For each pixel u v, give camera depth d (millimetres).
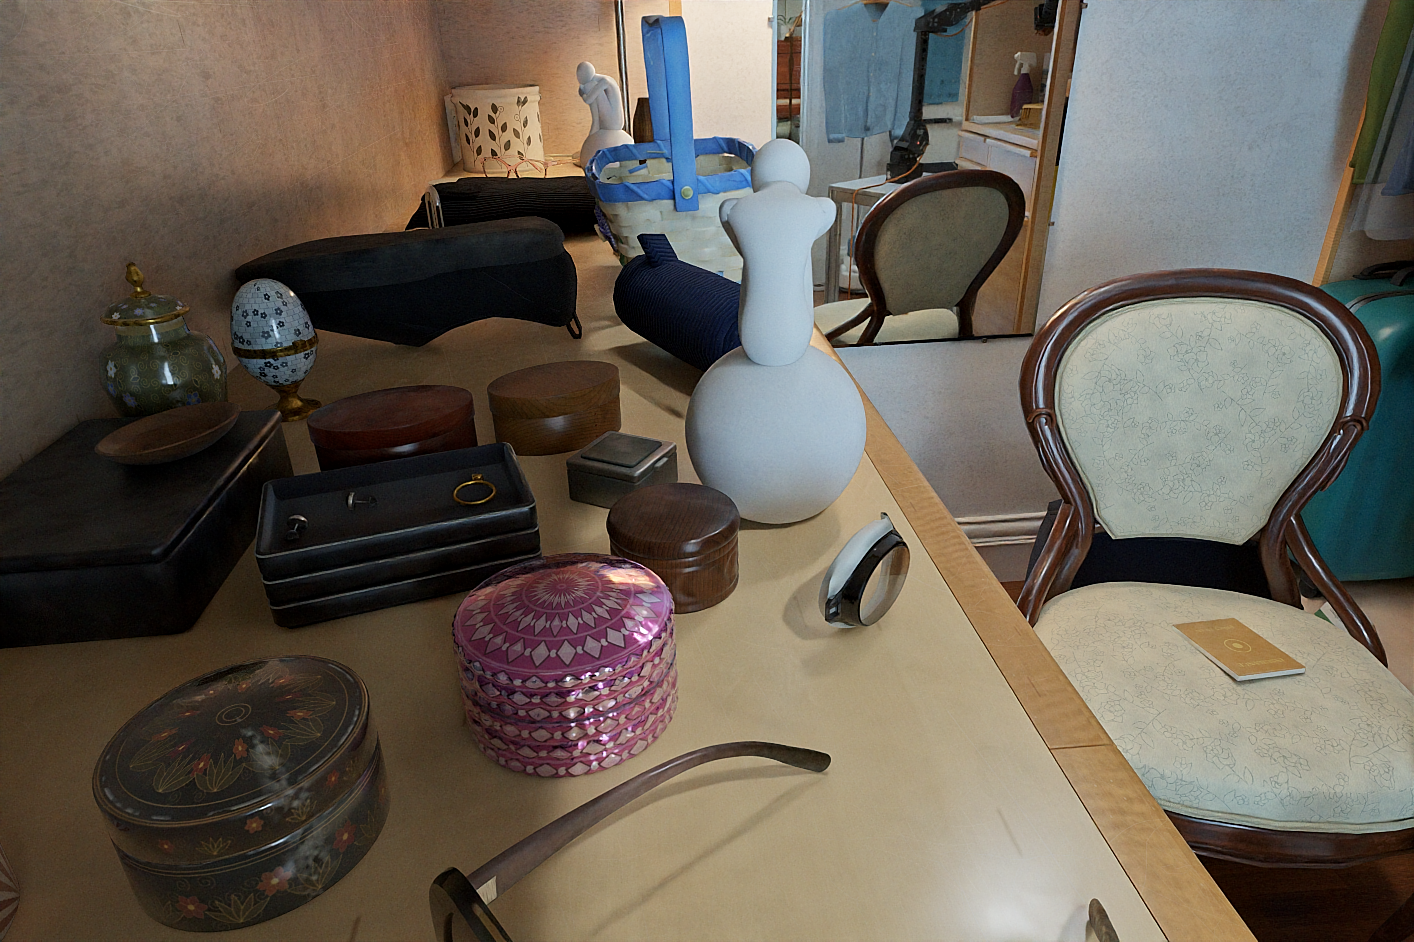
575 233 1136
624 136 1398
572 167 1662
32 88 495
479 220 1115
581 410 545
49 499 415
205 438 449
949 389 2143
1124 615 1444
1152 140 1939
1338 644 1378
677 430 578
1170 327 1462
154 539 380
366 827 284
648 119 968
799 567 429
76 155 528
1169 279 1467
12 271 466
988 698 344
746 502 444
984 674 356
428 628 393
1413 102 1837
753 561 435
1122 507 1515
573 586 325
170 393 510
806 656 369
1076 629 1427
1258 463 1470
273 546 397
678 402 620
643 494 417
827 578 365
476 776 315
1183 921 260
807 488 435
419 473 458
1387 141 1863
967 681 353
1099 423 1493
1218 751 1203
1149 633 1399
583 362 584
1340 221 2029
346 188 1032
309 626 397
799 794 304
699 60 1787
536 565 347
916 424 2175
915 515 470
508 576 342
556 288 711
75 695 361
